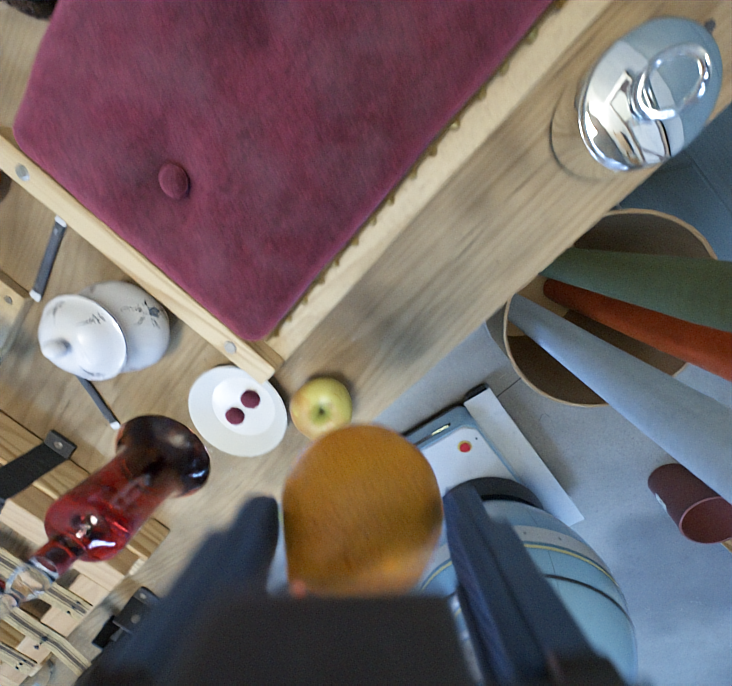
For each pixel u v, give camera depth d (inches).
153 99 10.05
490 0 8.62
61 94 10.36
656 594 58.49
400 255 13.50
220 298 12.14
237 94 9.76
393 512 4.82
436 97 9.50
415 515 4.95
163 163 11.08
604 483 52.10
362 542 4.52
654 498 52.12
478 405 44.55
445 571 32.35
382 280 13.90
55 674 26.92
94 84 10.11
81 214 12.23
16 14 12.03
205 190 10.89
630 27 10.52
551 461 51.72
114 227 11.78
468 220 12.82
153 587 22.04
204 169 10.61
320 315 13.93
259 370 13.66
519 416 49.72
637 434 48.83
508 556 3.52
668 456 49.51
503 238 12.91
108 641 22.33
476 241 13.04
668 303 16.68
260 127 10.00
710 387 45.50
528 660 2.49
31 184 12.04
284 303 12.25
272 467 17.74
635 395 16.75
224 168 10.46
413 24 8.87
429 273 13.62
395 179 10.66
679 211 29.47
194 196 11.27
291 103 9.67
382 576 4.62
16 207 14.40
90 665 19.70
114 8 9.40
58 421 18.13
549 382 31.01
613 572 57.80
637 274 18.95
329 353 15.23
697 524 46.99
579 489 52.91
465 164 12.21
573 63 10.95
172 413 17.21
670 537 54.24
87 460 18.87
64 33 9.81
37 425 18.37
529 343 42.08
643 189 30.97
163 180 10.91
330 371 15.53
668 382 16.10
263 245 11.23
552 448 50.96
